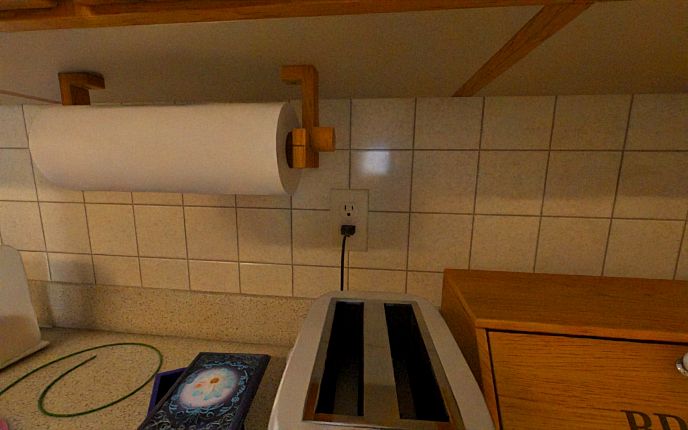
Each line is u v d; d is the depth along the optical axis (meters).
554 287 0.430
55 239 0.636
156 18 0.237
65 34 0.269
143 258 0.618
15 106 0.594
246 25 0.248
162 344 0.599
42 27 0.255
